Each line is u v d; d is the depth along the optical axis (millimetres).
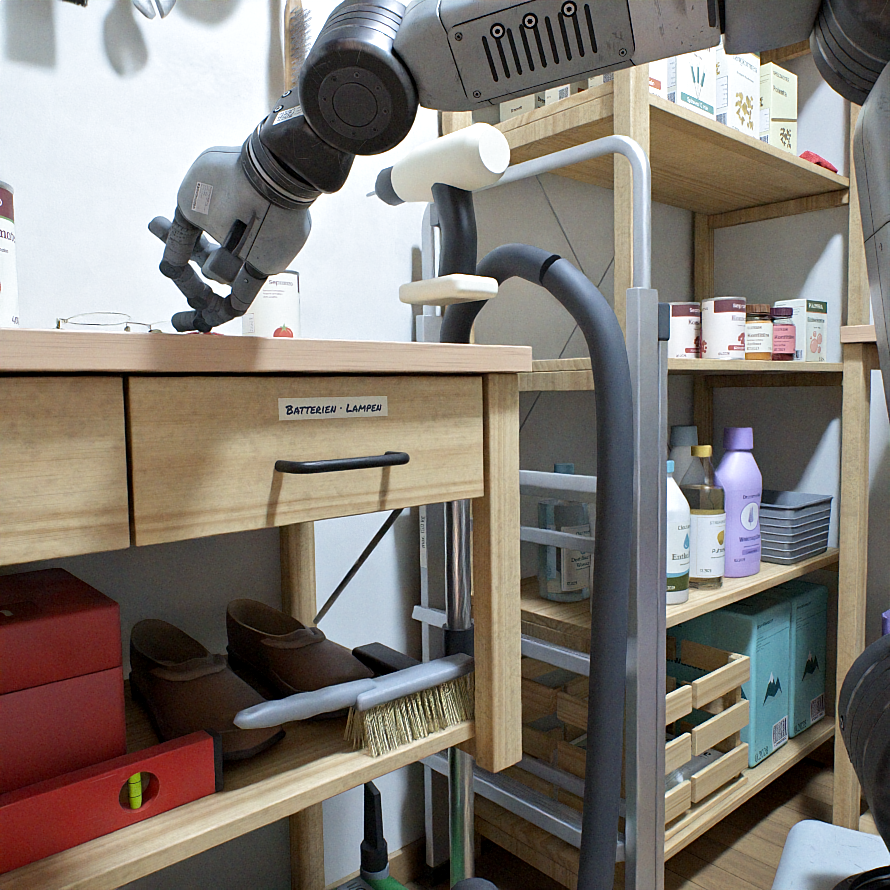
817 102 1644
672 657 1495
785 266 1718
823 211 1648
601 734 784
